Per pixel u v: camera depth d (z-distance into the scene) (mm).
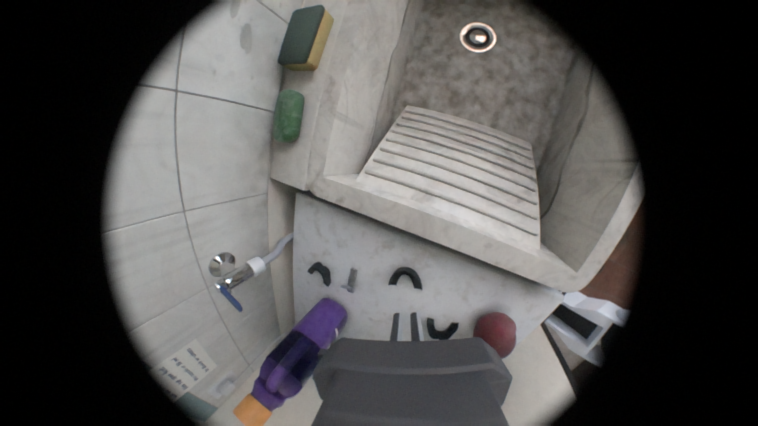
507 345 180
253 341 374
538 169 303
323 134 229
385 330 344
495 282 227
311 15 147
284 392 203
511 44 239
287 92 198
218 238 228
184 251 176
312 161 249
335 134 235
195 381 202
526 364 593
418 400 52
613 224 116
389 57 262
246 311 330
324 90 208
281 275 439
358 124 278
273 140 269
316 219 318
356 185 250
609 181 126
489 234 196
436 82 336
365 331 370
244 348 343
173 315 166
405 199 245
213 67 127
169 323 160
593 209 147
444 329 286
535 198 236
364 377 67
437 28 284
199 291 209
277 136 227
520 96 275
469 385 54
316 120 227
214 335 248
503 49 250
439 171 274
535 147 296
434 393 54
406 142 302
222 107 162
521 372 553
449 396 51
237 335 312
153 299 137
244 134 211
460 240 203
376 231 278
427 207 235
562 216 206
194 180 167
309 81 211
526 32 213
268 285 387
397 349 84
